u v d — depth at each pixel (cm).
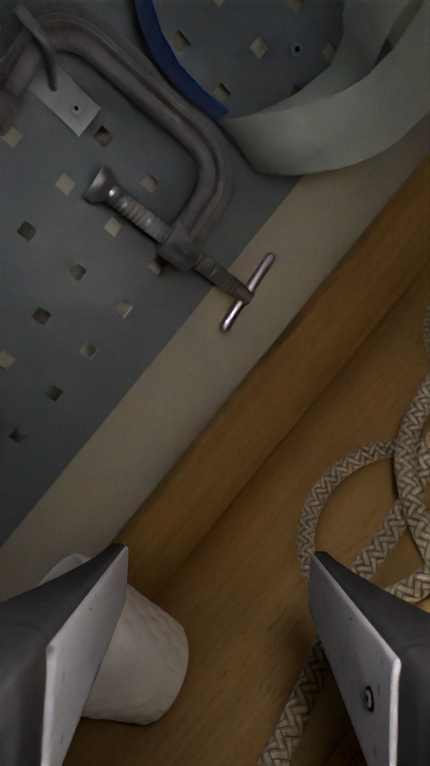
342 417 36.9
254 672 29.0
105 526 39.1
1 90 24.1
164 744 30.8
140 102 26.7
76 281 31.6
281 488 37.1
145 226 28.6
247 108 32.3
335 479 32.4
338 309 38.9
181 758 29.2
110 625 10.9
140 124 30.4
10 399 32.2
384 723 7.2
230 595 34.3
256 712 27.3
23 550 37.4
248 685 28.8
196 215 29.2
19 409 32.6
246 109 32.2
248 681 28.9
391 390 34.7
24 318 31.1
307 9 31.8
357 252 38.1
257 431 39.4
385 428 33.0
